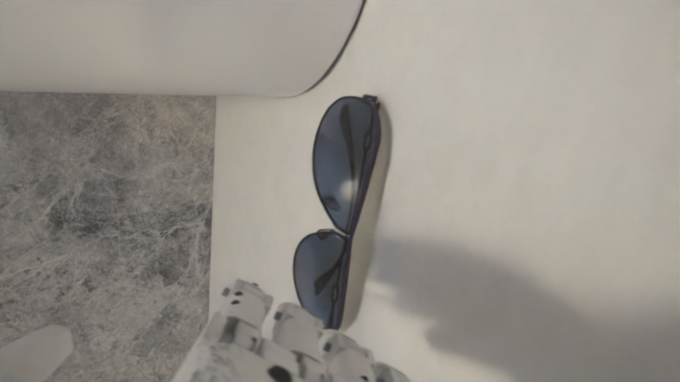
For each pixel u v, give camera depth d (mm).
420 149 239
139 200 507
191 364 104
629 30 152
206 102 523
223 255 514
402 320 254
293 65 292
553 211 176
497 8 196
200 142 527
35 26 214
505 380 196
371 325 278
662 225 145
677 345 142
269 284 407
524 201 187
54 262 479
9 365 116
